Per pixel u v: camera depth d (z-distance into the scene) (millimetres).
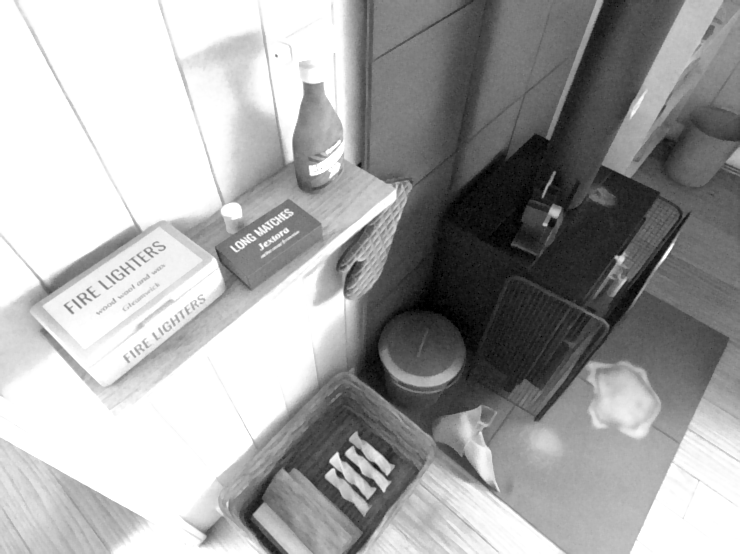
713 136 2169
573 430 1494
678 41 1410
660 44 859
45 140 449
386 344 1368
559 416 1520
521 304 1179
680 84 1998
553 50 1273
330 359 1329
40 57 409
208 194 644
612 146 1735
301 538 1222
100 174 509
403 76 793
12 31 385
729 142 1959
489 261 1207
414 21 734
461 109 1034
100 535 1302
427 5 738
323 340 1218
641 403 1551
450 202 1296
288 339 1062
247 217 665
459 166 1204
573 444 1468
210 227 653
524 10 1009
